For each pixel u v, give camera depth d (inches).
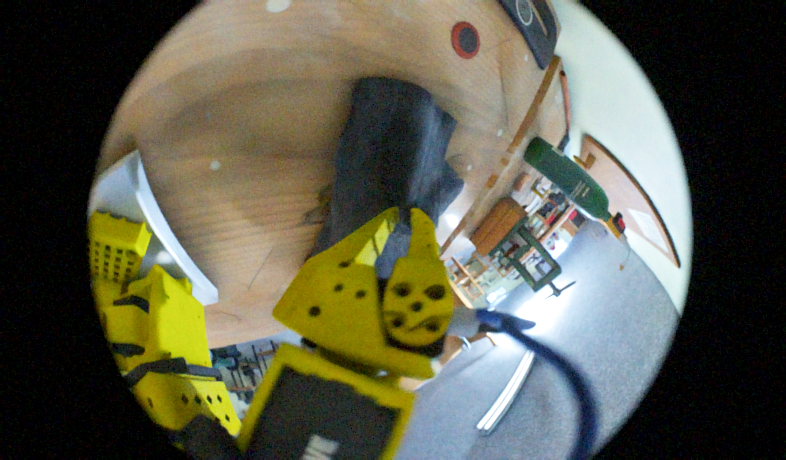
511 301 162.41
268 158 2.99
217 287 4.31
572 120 11.65
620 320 16.21
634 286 16.45
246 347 91.58
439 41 2.44
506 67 3.54
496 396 40.17
